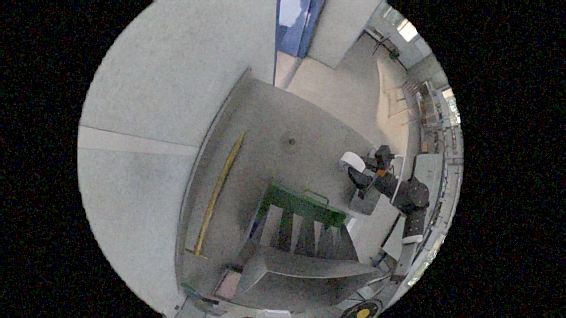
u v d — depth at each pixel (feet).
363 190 0.729
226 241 1.135
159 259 0.551
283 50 3.854
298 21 2.083
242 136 1.121
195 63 0.451
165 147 0.554
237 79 0.975
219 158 1.164
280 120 1.176
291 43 3.273
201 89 0.637
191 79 0.504
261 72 1.364
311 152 1.167
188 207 1.032
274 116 1.177
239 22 0.450
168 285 0.563
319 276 0.259
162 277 0.493
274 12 0.585
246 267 0.438
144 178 0.432
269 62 1.382
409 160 3.853
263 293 0.342
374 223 3.760
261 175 1.160
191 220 1.141
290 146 1.141
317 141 1.170
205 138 0.974
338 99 3.921
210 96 0.770
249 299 0.285
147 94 0.286
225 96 0.964
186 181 0.944
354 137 1.173
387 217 3.760
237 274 1.069
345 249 0.637
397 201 0.475
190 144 0.816
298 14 1.774
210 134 0.974
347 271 0.300
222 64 0.662
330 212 1.144
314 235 0.675
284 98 1.183
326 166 1.163
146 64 0.187
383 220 3.758
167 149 0.578
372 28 3.146
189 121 0.690
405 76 4.091
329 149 1.168
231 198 1.152
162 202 0.647
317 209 1.146
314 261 0.436
